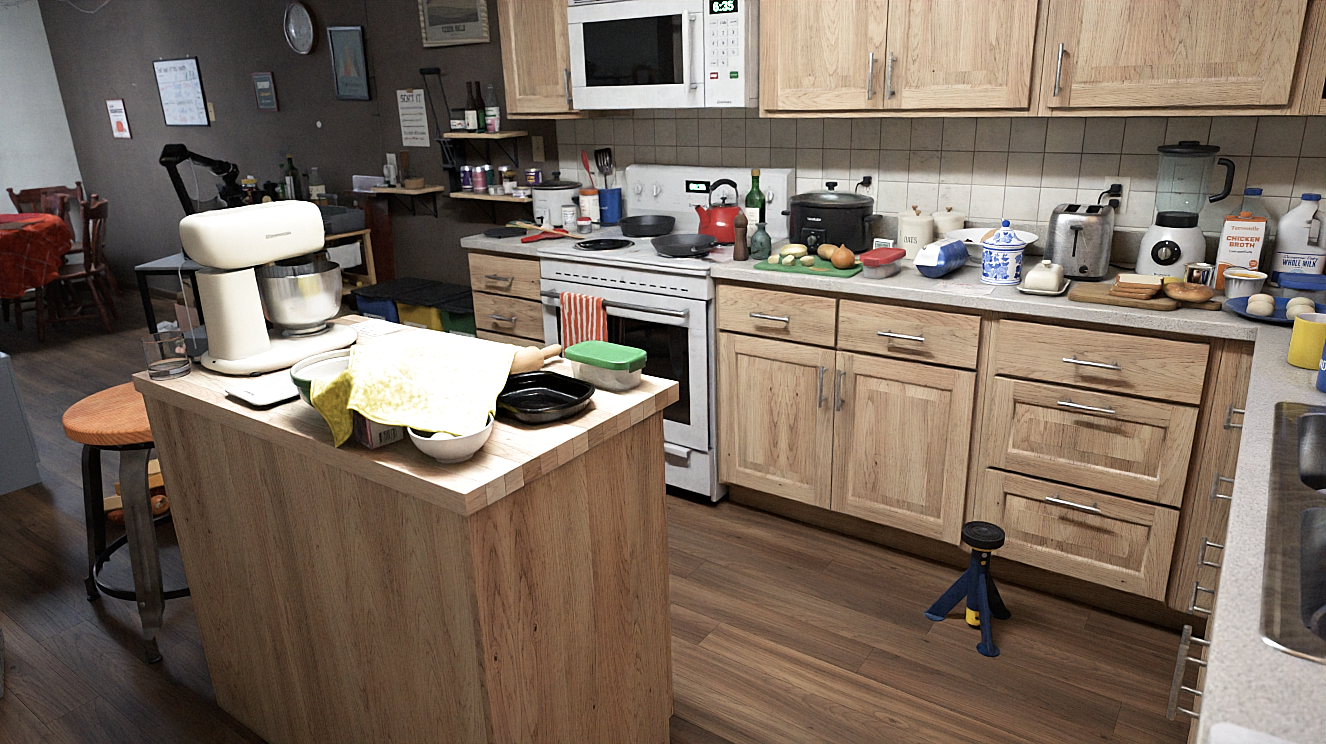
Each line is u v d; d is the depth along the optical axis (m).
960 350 2.398
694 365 2.922
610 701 1.736
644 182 3.527
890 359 2.537
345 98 4.609
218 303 1.833
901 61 2.558
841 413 2.679
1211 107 2.162
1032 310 2.239
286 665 1.873
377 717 1.686
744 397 2.885
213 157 5.624
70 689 2.278
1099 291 2.241
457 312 3.928
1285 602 0.960
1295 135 2.318
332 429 1.485
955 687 2.168
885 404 2.582
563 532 1.520
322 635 1.728
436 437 1.383
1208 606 2.222
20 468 3.460
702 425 2.975
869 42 2.597
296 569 1.713
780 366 2.769
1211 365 2.064
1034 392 2.310
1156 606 2.372
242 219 1.826
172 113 5.758
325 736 1.857
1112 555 2.312
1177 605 2.266
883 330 2.517
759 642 2.367
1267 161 2.370
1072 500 2.332
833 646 2.340
